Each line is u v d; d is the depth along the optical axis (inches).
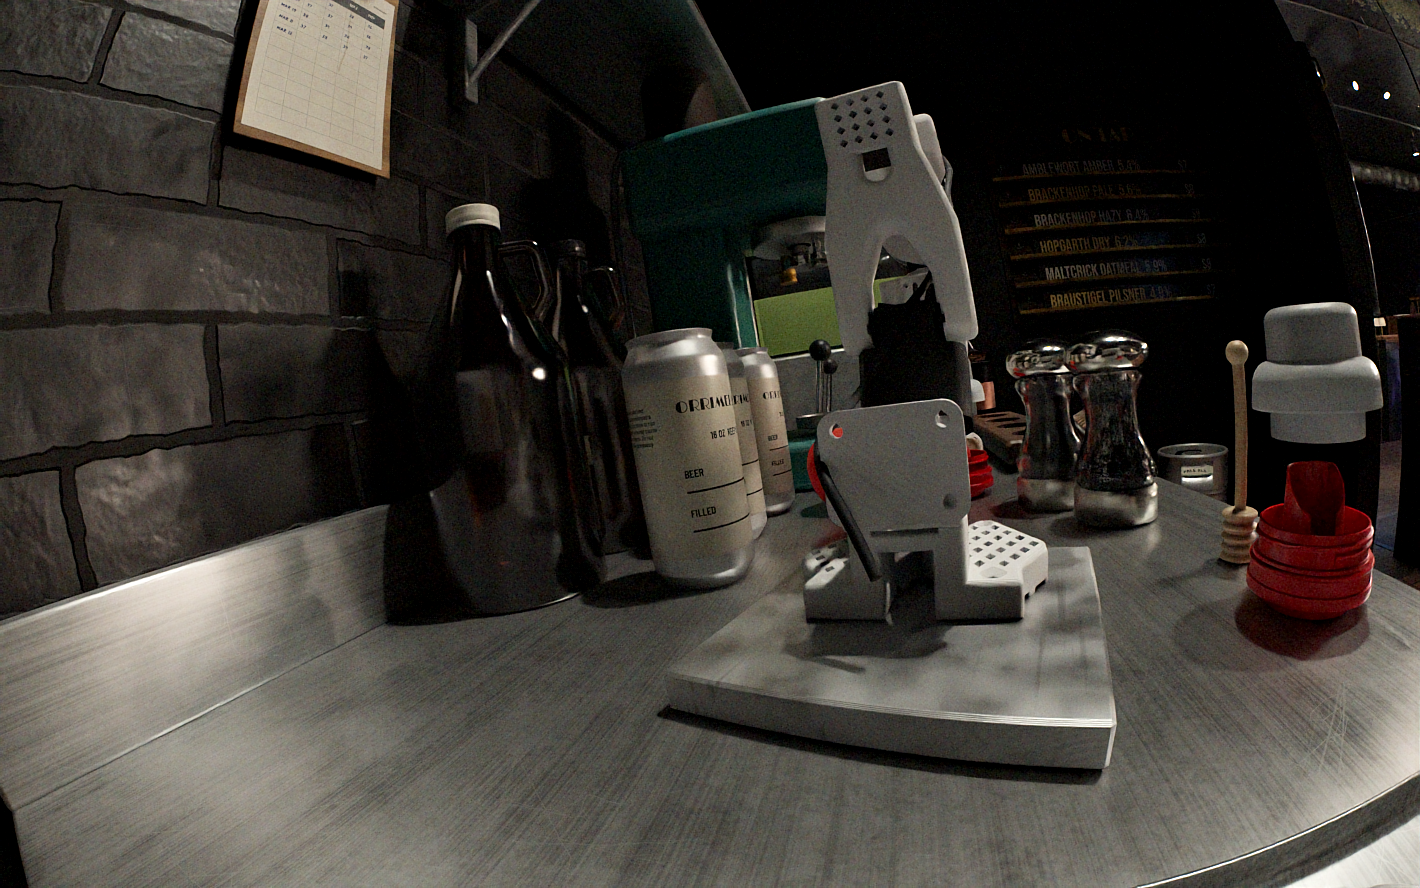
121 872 2.71
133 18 4.90
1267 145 37.78
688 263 25.77
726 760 6.12
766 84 64.28
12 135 2.99
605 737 6.95
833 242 10.16
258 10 8.30
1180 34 44.67
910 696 5.69
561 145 26.83
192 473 8.88
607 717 7.50
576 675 9.03
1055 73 52.91
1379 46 47.80
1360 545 4.22
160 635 6.77
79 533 5.92
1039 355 13.29
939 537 7.24
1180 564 8.36
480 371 19.87
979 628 6.93
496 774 6.16
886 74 59.68
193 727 6.74
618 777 6.00
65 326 5.58
